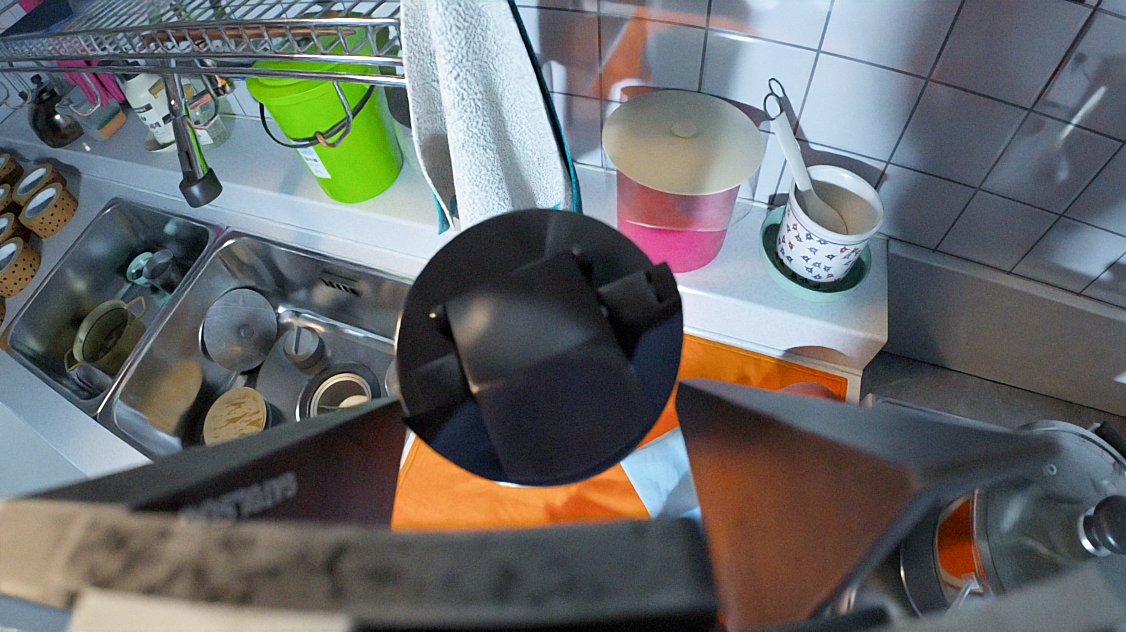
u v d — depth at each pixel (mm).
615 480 525
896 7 369
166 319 680
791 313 532
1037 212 458
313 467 81
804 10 406
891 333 681
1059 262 491
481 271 142
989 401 659
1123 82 321
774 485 72
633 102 513
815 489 59
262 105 570
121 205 845
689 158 459
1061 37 322
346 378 840
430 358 136
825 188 517
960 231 524
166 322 679
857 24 396
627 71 529
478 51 238
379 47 604
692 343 603
